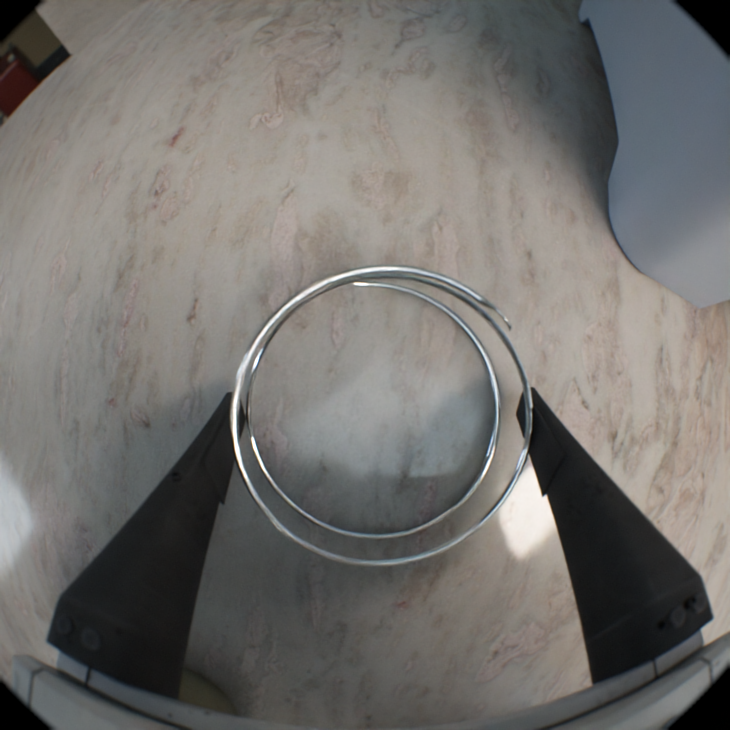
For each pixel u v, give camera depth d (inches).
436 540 4.56
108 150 5.31
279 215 5.03
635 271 4.84
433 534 4.57
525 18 5.52
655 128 3.10
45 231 5.19
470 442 4.68
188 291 4.95
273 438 4.74
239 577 4.56
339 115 5.19
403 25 5.45
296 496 4.66
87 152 5.34
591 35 5.51
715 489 4.41
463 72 5.27
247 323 4.89
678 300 4.78
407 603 4.47
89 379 4.87
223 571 4.57
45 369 4.92
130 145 5.29
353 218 4.99
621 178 4.37
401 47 5.36
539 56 5.34
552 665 4.23
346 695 4.30
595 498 2.58
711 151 2.04
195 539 2.85
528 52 5.35
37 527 4.64
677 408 4.61
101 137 5.37
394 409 4.74
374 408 4.75
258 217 5.03
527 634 4.34
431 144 5.10
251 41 5.49
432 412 4.73
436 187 5.02
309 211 5.02
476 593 4.46
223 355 4.85
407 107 5.18
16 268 5.15
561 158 5.05
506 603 4.42
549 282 4.85
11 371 4.94
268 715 4.24
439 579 4.50
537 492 4.58
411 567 4.53
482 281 4.87
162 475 4.72
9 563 4.55
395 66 5.30
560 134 5.11
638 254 4.49
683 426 4.58
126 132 5.34
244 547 4.60
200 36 5.60
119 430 4.79
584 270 4.86
